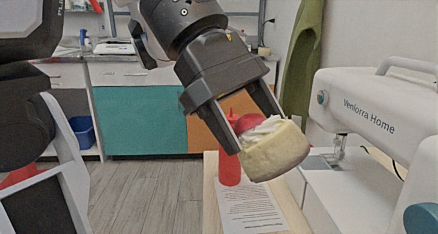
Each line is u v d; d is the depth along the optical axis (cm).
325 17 106.0
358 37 83.4
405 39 63.8
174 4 24.5
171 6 24.6
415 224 19.9
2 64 32.8
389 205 37.7
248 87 29.2
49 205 41.8
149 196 159.0
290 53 106.9
